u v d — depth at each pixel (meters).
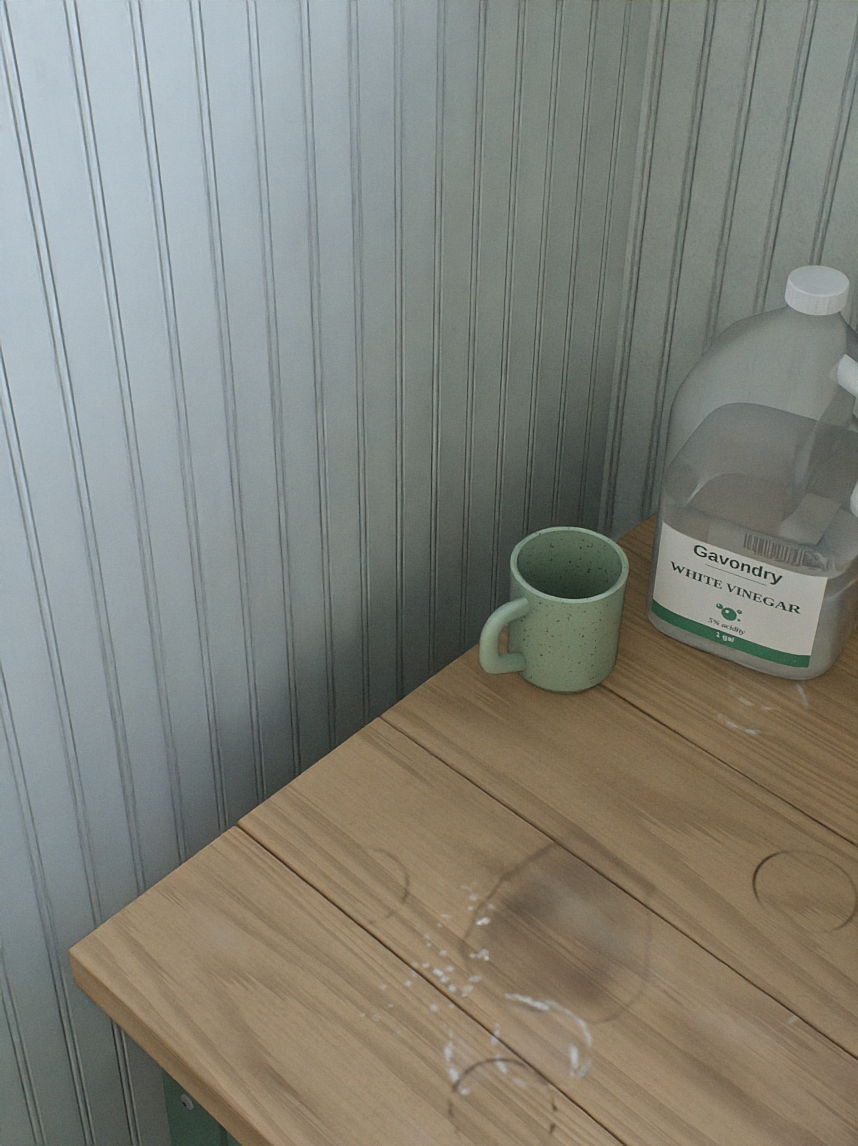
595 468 1.516
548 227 1.282
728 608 1.196
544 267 1.303
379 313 1.171
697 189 1.301
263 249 1.053
